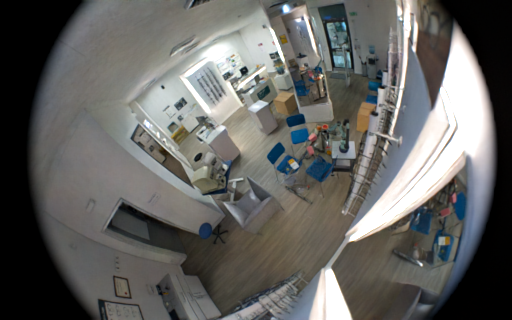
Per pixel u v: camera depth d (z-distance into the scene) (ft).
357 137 9.354
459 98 0.291
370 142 1.576
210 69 15.103
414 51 0.801
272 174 10.616
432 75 0.399
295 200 8.617
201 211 8.308
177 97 19.762
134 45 2.672
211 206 9.272
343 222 6.536
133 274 4.223
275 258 6.777
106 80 2.901
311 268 5.708
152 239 7.042
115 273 3.242
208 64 14.658
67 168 2.335
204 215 8.580
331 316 0.764
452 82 0.351
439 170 0.510
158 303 3.803
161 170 6.701
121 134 4.843
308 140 7.902
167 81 17.626
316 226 7.074
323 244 6.283
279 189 9.588
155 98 17.355
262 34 19.267
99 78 2.305
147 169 5.324
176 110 20.455
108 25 0.968
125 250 4.970
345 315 0.586
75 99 1.654
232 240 8.442
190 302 4.537
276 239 7.502
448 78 0.402
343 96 12.830
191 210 7.754
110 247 4.217
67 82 0.933
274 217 8.455
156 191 5.910
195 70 13.961
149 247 6.283
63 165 2.154
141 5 1.233
